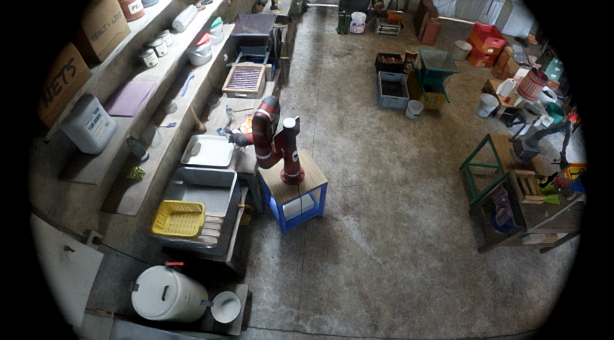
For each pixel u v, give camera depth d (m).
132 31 1.036
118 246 1.362
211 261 2.203
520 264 2.308
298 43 4.516
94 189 1.168
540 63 3.514
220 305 1.851
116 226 1.343
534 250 2.384
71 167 0.969
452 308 2.109
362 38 4.667
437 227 2.550
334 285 2.235
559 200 1.881
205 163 1.987
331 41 4.573
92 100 0.922
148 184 1.298
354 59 4.238
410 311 2.107
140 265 1.574
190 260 2.167
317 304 2.145
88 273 0.947
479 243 2.447
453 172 2.941
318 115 3.449
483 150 3.147
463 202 2.715
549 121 3.342
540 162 2.225
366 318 2.081
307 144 3.156
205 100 2.383
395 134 3.268
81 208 1.088
